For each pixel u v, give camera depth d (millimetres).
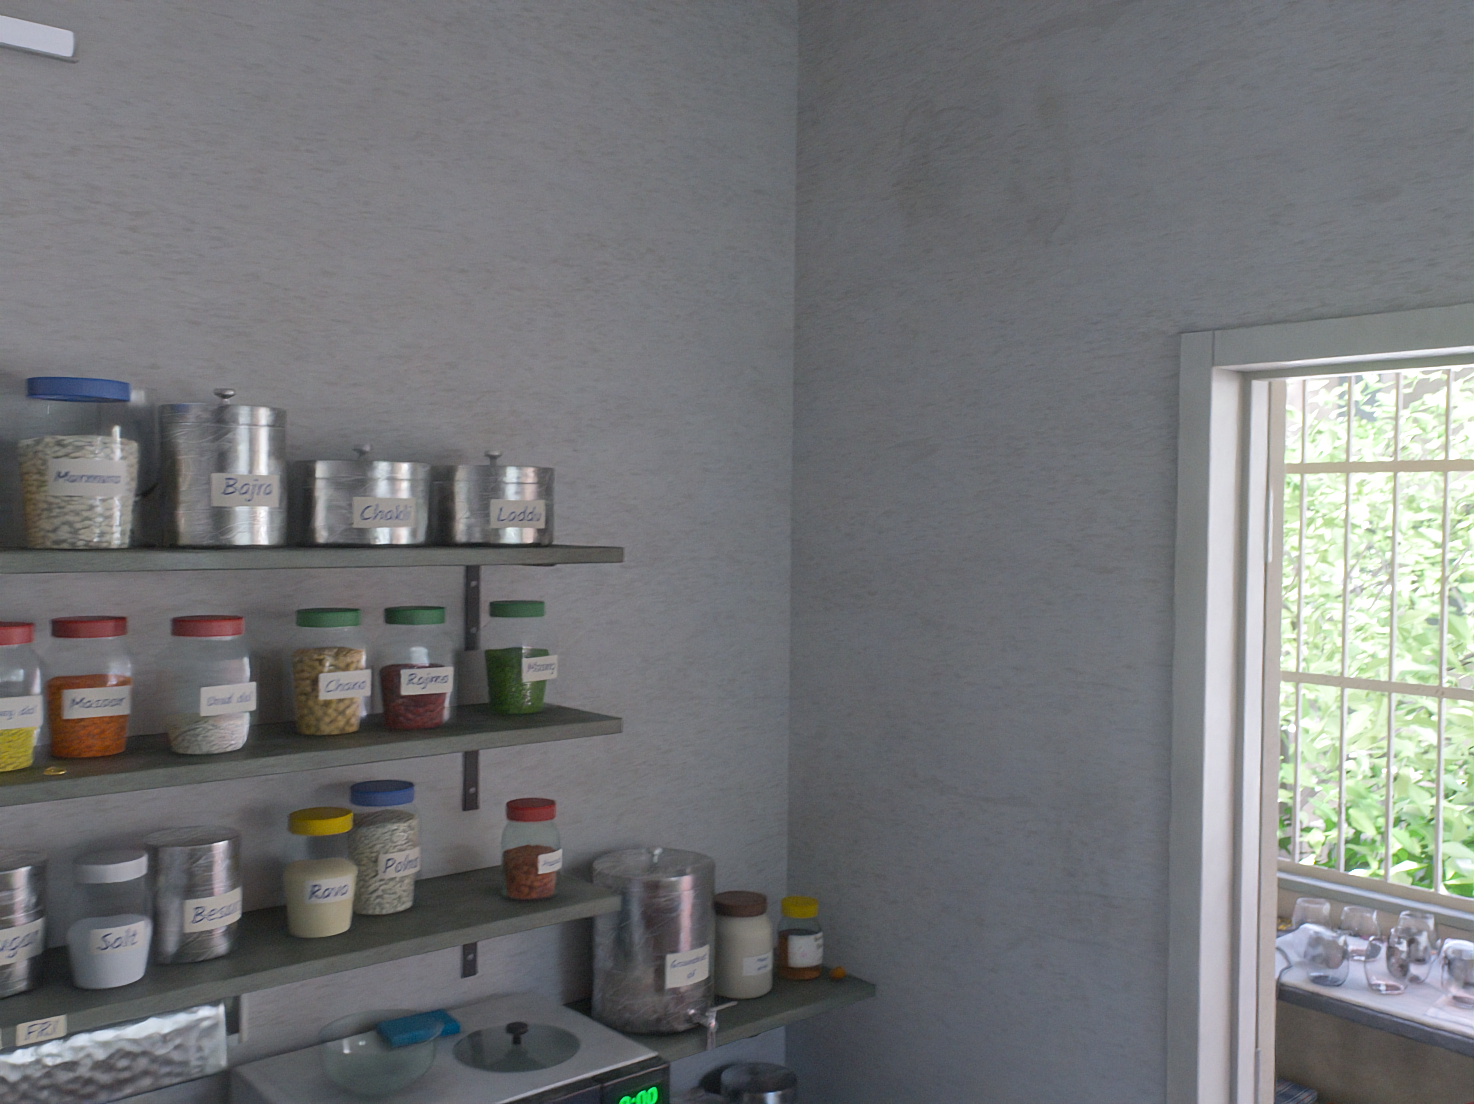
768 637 2430
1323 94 1712
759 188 2387
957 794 2168
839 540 2365
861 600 2326
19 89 1628
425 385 1980
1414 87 1628
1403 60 1638
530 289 2090
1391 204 1649
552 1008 1999
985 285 2117
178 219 1749
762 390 2404
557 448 2130
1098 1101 1974
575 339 2146
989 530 2115
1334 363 1752
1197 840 1835
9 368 1628
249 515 1614
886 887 2287
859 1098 2339
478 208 2029
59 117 1656
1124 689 1934
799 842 2448
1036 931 2054
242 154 1800
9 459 1631
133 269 1715
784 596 2452
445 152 1991
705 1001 2081
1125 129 1927
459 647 2028
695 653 2322
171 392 1749
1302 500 3463
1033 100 2046
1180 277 1863
